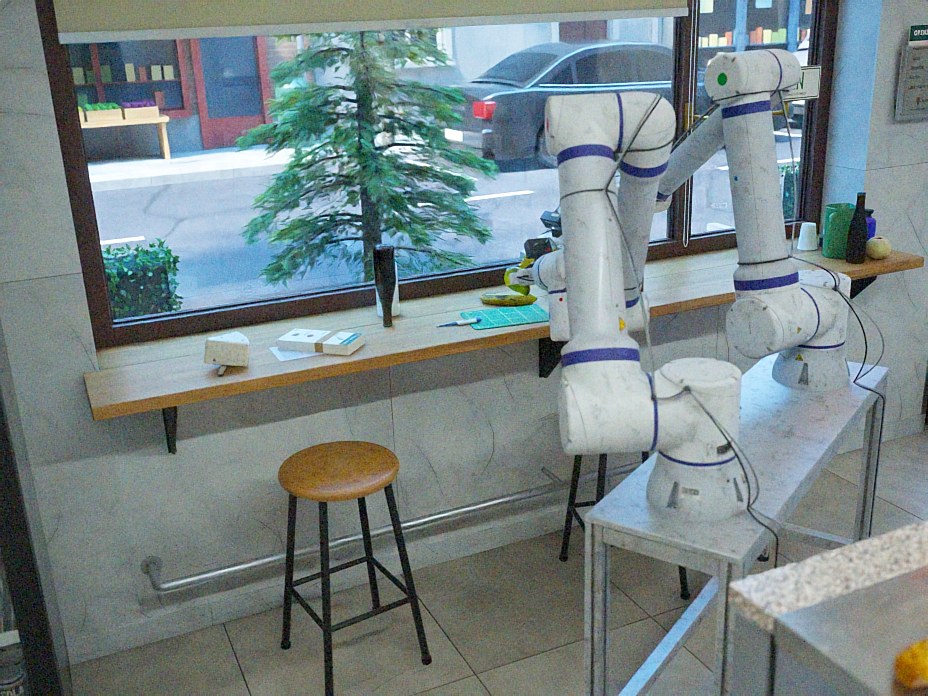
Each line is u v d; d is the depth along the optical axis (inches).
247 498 108.95
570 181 77.51
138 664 105.15
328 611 95.52
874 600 50.52
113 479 101.96
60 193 91.98
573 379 74.75
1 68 87.07
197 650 107.07
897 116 131.15
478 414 118.57
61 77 95.95
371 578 109.94
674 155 107.09
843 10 132.39
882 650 46.63
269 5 101.09
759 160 92.03
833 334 98.72
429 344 101.61
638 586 115.48
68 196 92.35
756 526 74.32
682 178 108.08
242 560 110.88
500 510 124.10
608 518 76.37
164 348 103.88
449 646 105.90
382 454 99.67
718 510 75.18
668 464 76.22
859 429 147.97
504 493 123.60
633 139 76.21
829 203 140.50
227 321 109.89
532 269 100.12
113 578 105.06
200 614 110.26
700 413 73.32
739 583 52.47
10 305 92.96
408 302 117.10
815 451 86.36
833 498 134.15
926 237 142.18
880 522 127.50
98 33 94.94
